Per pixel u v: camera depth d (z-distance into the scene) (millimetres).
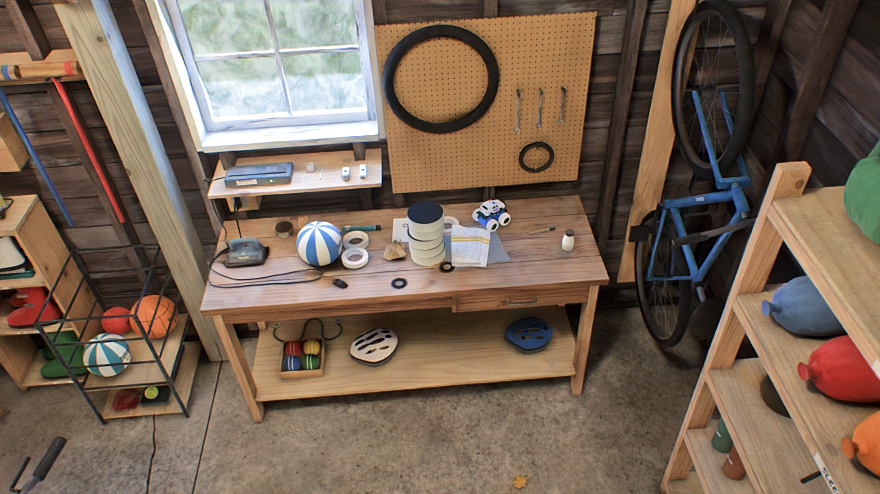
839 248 1772
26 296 3258
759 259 2102
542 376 3452
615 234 3738
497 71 2827
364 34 2844
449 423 3463
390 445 3379
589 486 3178
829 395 1856
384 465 3297
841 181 2561
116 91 2669
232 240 3036
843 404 1881
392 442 3392
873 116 2354
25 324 3390
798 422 1887
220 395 3645
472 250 3081
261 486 3237
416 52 2797
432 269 3019
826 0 2410
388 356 3533
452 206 3354
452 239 3142
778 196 1931
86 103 2961
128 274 3663
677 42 2823
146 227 3452
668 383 3602
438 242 2978
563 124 3090
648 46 2980
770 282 3151
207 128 3091
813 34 2666
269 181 3024
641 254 3589
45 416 3583
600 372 3672
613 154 3246
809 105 2657
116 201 3129
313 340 3559
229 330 3053
